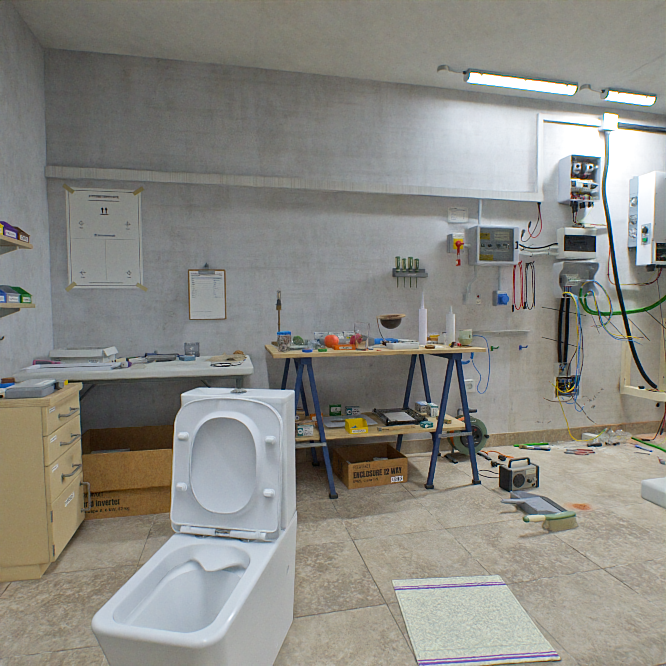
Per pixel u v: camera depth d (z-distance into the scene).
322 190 2.941
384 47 2.607
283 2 2.212
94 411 2.735
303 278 2.963
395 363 3.135
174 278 2.790
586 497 2.422
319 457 3.044
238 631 0.990
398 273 3.047
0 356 2.045
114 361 2.392
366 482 2.591
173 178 2.716
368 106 2.989
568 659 1.297
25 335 2.303
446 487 2.582
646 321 3.573
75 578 1.711
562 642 1.365
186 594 1.210
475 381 3.275
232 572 1.223
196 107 2.759
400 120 3.042
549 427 3.434
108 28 2.398
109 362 2.383
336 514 2.253
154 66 2.694
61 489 1.805
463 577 1.703
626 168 3.451
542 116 3.241
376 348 2.579
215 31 2.442
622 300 3.304
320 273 2.985
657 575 1.700
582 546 1.922
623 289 3.508
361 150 2.996
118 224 2.701
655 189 3.252
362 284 3.051
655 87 3.067
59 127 2.604
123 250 2.716
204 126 2.776
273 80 2.848
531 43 2.563
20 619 1.477
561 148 3.319
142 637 0.897
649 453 3.097
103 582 1.687
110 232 2.694
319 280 2.986
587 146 3.366
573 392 3.423
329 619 1.484
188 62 2.734
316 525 2.139
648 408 3.628
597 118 3.371
